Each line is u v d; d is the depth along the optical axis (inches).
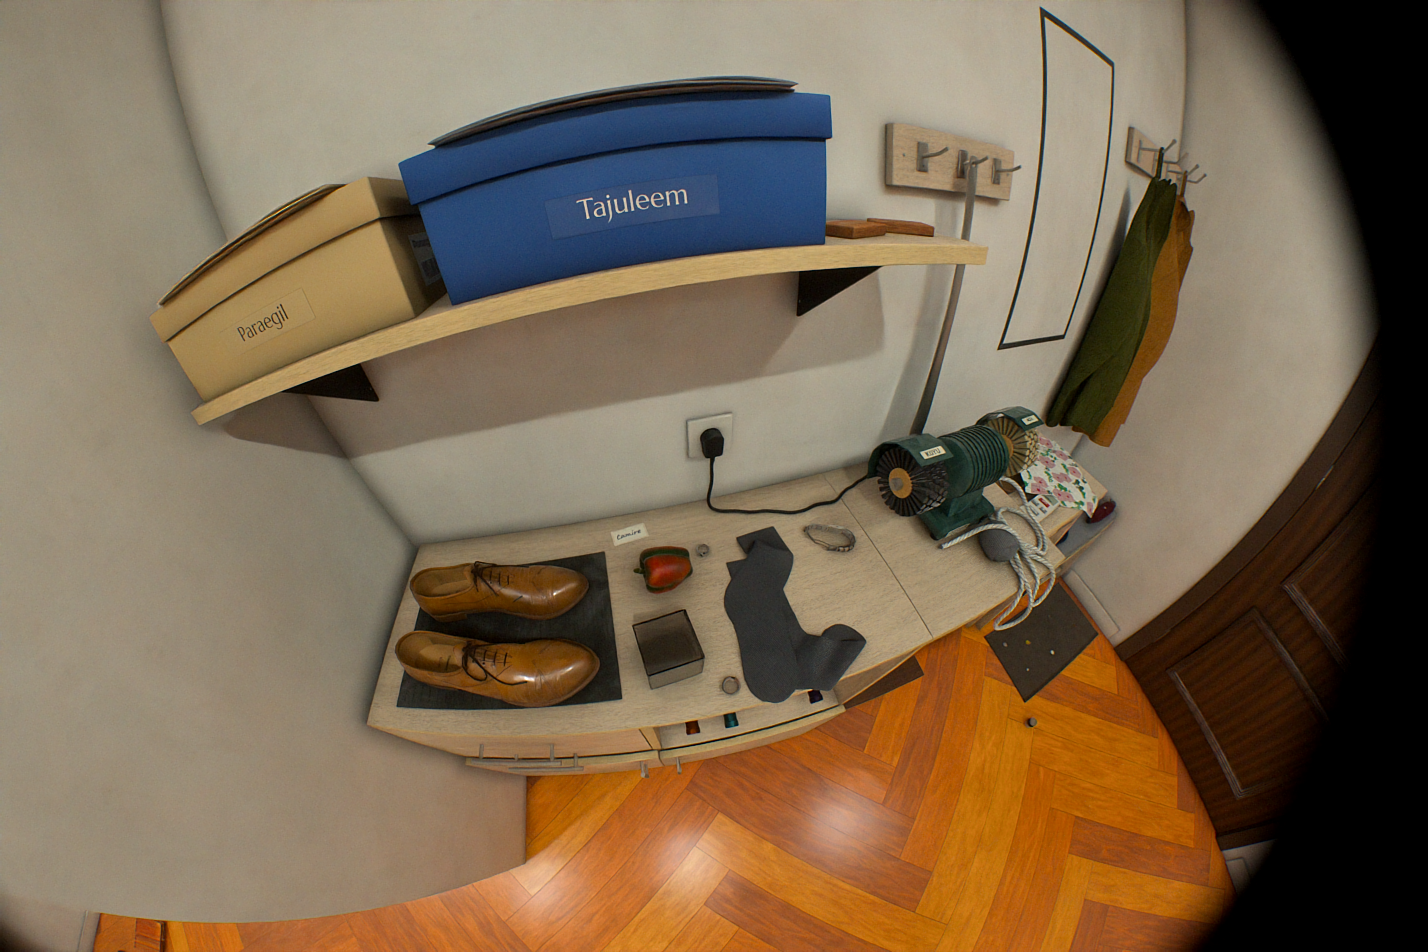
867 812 23.40
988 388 22.97
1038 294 17.22
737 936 16.32
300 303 9.69
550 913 21.35
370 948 14.79
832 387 22.19
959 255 9.13
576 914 21.15
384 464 23.82
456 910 21.17
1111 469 24.22
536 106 7.04
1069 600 29.16
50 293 4.32
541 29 10.19
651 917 20.05
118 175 6.06
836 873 19.01
